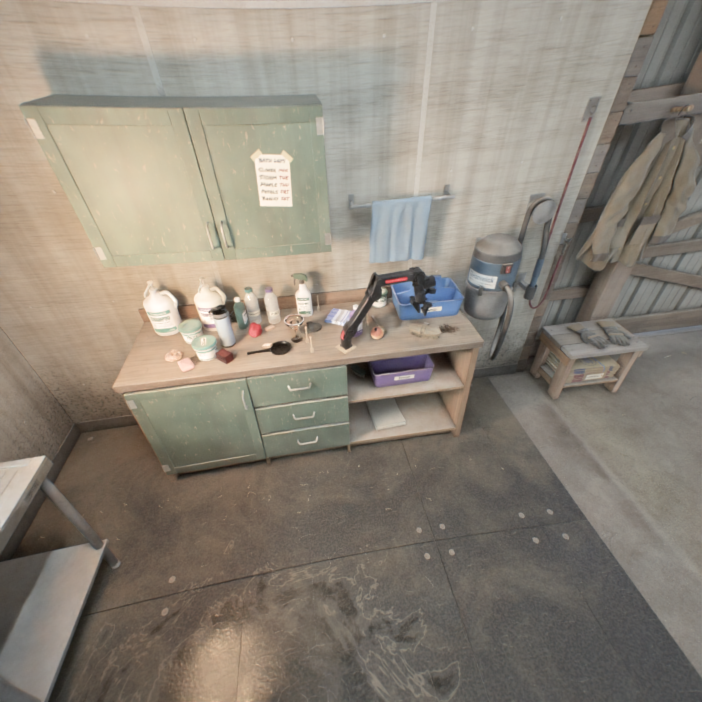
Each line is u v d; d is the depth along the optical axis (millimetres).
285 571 2128
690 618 1975
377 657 1847
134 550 2260
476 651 1860
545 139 2197
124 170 1690
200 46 1746
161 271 2295
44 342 2470
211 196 1785
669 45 2273
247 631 1939
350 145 2044
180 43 1733
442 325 2343
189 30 1715
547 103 2094
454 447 2717
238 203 1824
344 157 2072
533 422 2881
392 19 1791
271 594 2050
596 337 2880
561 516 2335
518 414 2944
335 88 1896
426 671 1809
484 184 2282
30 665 1726
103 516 2428
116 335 2508
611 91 2119
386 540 2233
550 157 2259
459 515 2338
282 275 2419
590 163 2333
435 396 2957
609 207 2383
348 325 2093
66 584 1947
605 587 2061
